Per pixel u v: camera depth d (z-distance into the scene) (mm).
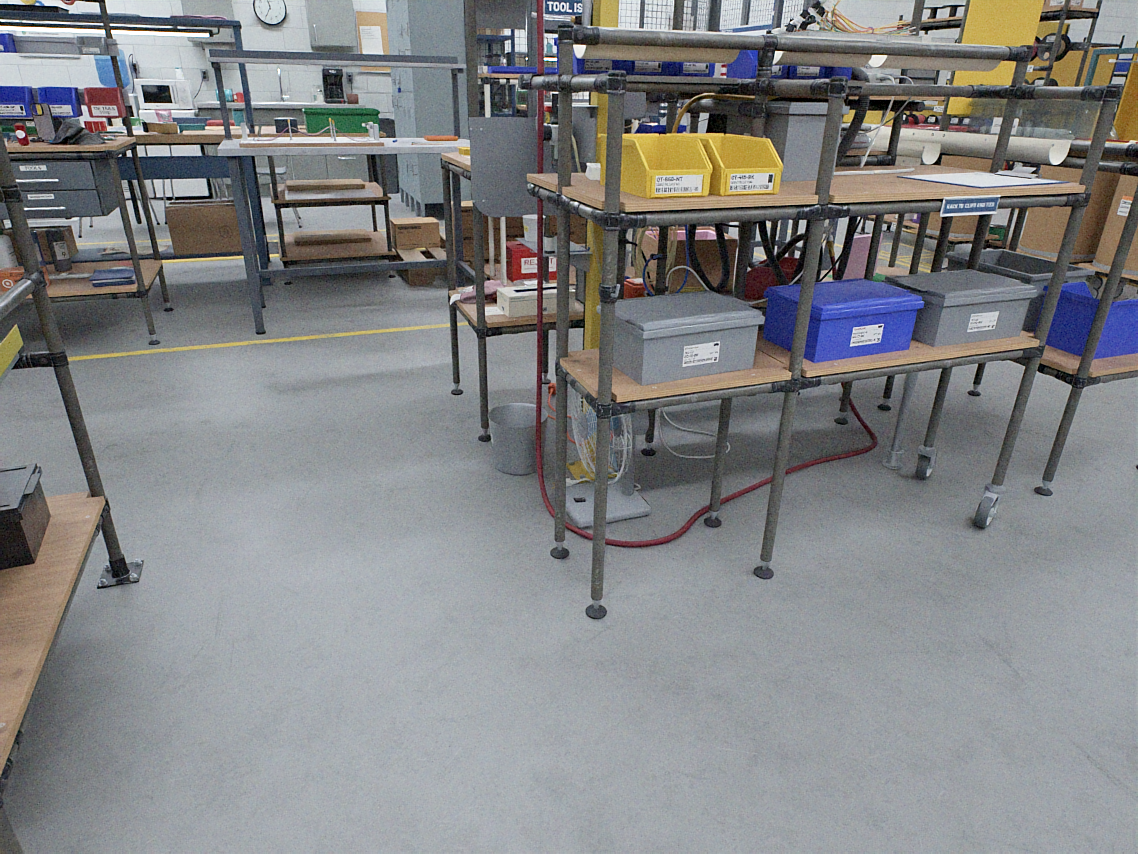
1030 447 2563
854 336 1691
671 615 1714
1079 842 1210
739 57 1759
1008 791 1297
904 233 6419
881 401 2922
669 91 1623
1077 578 1872
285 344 3435
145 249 4300
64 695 1462
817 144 1666
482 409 2492
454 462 2390
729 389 1583
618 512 2072
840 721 1434
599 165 1673
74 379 2993
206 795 1263
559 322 1657
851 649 1620
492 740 1379
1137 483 2338
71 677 1506
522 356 3337
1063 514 2157
